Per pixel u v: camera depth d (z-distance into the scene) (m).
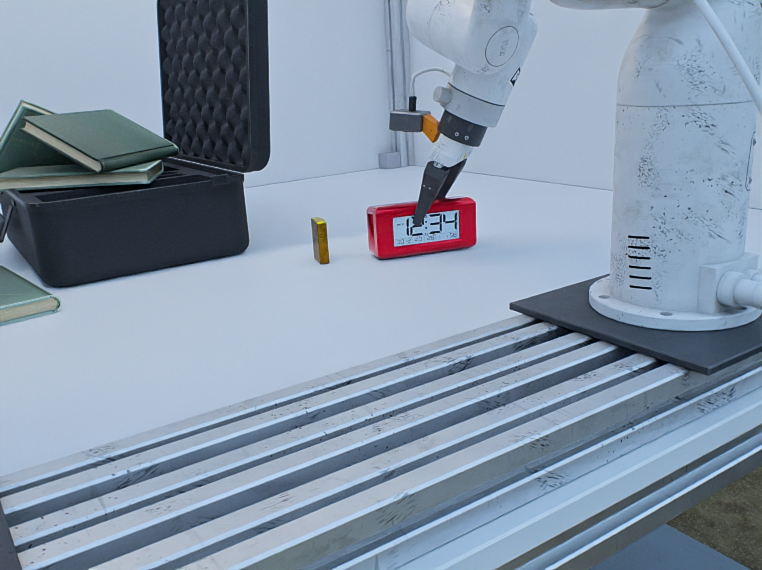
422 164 1.769
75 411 0.557
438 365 0.500
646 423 0.456
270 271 0.917
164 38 1.237
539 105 1.419
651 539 1.317
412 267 0.896
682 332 0.515
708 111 0.486
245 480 0.372
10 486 0.381
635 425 0.453
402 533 0.362
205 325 0.732
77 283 0.899
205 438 0.418
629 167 0.526
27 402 0.578
